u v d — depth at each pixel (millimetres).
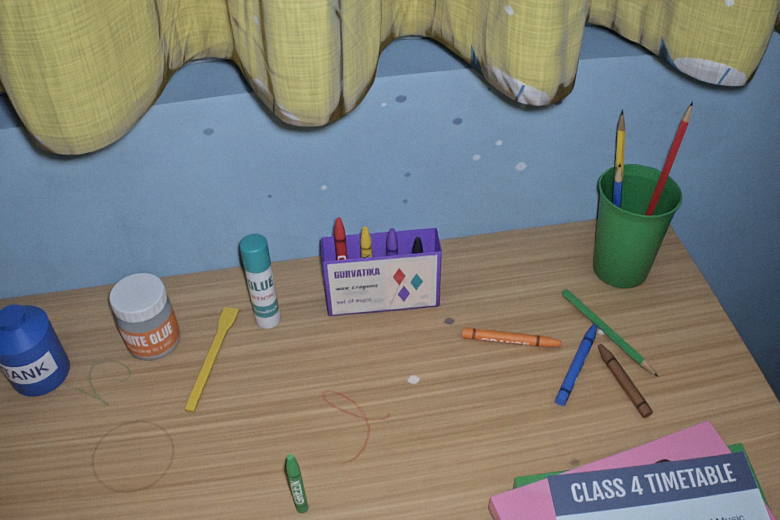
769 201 780
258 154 627
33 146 578
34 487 534
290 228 689
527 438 565
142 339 604
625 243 632
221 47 517
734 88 664
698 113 678
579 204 733
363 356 625
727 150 717
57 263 666
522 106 640
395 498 531
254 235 597
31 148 579
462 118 639
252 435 571
